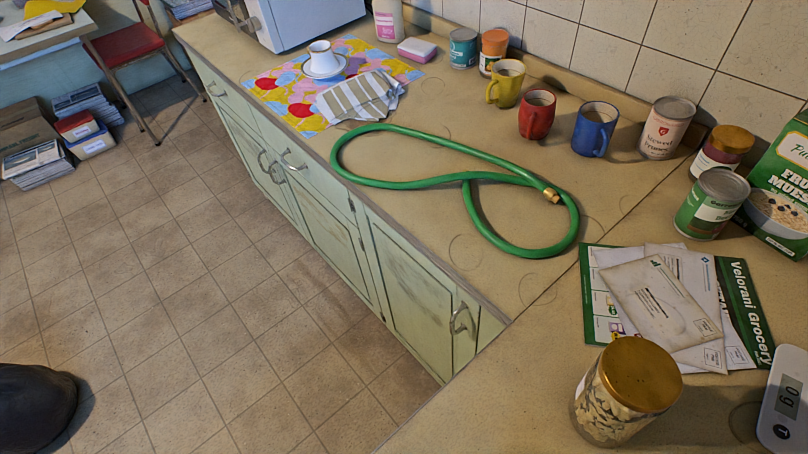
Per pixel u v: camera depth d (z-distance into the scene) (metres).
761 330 0.633
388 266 1.092
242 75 1.262
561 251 0.759
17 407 1.366
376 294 1.375
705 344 0.623
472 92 1.102
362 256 1.237
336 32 1.391
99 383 1.629
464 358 1.020
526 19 1.055
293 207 1.652
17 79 2.580
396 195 0.885
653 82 0.898
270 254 1.967
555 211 0.820
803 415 0.542
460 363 1.070
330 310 1.749
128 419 1.530
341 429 1.446
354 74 1.209
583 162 0.900
